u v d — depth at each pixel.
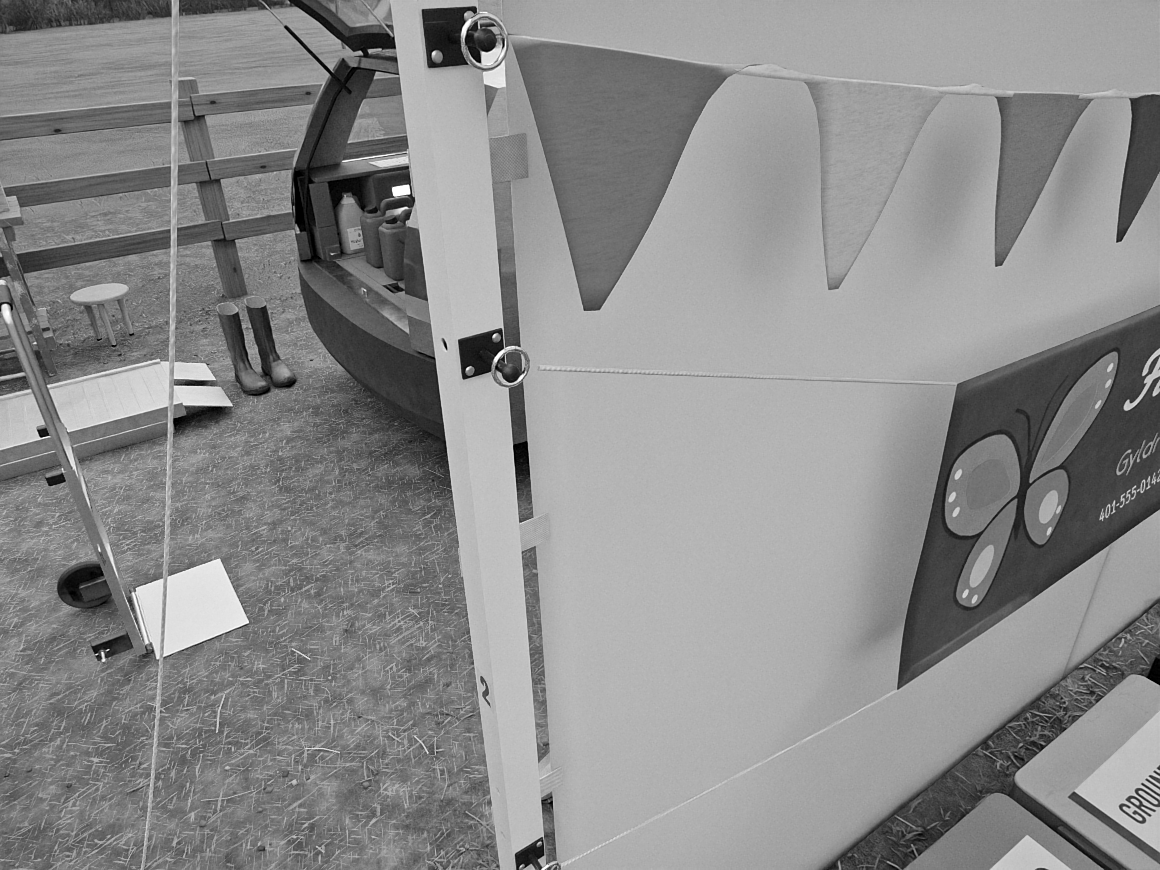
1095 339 1.122
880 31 0.766
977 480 1.089
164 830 1.850
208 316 4.710
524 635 0.749
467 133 0.524
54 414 2.212
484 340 0.591
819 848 1.532
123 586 2.512
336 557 2.709
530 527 0.758
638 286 0.719
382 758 2.005
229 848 1.808
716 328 0.797
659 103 0.560
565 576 0.821
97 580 2.465
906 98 0.702
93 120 4.204
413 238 2.534
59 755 2.039
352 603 2.507
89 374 4.047
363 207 3.754
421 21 0.480
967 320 1.060
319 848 1.797
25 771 2.000
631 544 0.863
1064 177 1.055
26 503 3.045
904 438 1.091
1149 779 1.624
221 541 2.804
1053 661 1.895
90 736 2.089
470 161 0.532
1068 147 1.031
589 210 0.563
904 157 0.732
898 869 1.724
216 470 3.215
